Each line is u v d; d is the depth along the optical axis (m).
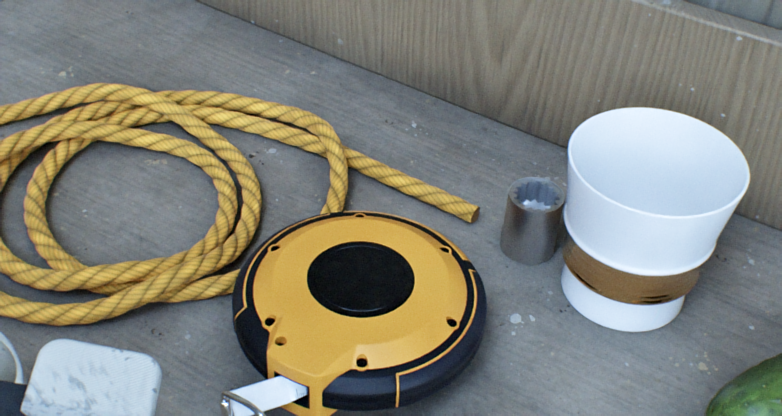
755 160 0.624
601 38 0.634
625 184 0.595
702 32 0.597
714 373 0.556
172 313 0.570
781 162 0.616
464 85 0.712
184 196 0.643
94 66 0.742
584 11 0.630
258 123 0.684
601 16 0.625
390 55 0.734
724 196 0.553
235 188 0.639
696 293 0.600
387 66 0.741
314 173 0.665
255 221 0.615
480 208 0.647
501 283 0.599
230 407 0.492
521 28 0.661
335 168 0.644
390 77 0.746
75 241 0.609
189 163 0.667
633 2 0.609
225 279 0.575
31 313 0.554
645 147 0.582
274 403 0.501
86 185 0.646
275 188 0.652
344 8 0.733
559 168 0.680
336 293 0.526
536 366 0.553
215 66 0.750
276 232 0.573
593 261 0.549
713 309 0.591
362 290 0.529
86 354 0.214
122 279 0.563
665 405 0.539
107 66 0.742
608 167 0.586
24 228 0.615
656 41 0.615
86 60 0.747
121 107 0.694
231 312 0.572
